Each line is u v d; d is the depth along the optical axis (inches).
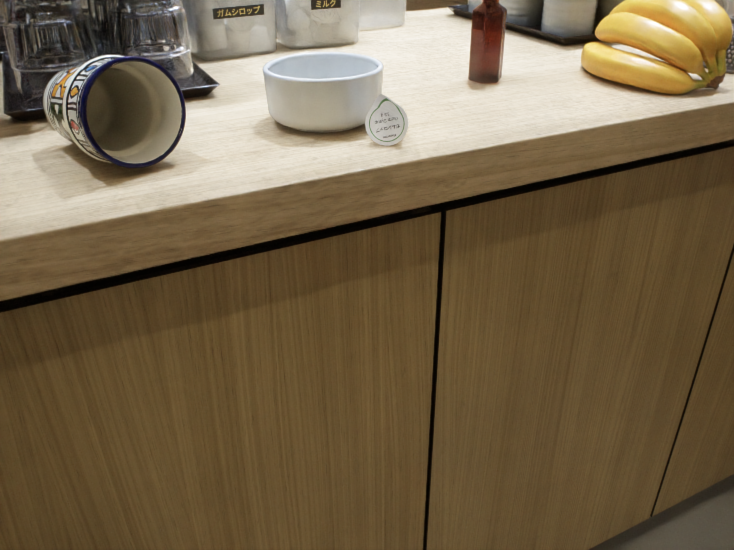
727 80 30.15
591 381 33.77
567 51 35.16
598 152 24.93
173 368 22.24
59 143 23.05
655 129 25.77
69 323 19.87
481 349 28.81
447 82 29.64
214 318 22.09
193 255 19.41
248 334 22.99
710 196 31.31
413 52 34.93
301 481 27.51
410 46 36.22
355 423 27.38
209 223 19.18
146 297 20.64
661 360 35.95
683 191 30.20
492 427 31.73
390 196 21.59
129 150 21.30
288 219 20.29
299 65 25.62
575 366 32.54
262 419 25.02
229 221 19.43
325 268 23.19
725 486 51.76
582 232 28.33
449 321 27.14
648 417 38.14
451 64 32.59
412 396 28.19
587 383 33.69
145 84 21.19
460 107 26.34
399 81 29.82
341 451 27.76
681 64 27.40
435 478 31.54
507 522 36.36
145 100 21.85
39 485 21.94
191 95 27.55
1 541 22.25
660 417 38.80
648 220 29.99
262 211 19.77
